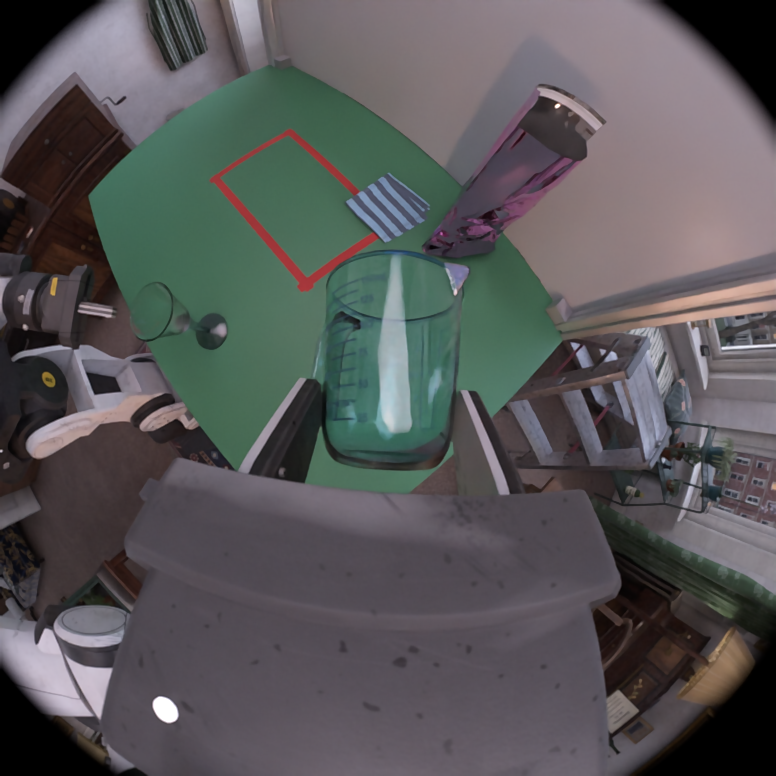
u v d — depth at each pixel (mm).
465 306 468
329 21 218
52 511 968
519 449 1364
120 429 1098
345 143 434
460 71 229
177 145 382
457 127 341
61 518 986
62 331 201
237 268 419
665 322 246
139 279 391
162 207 390
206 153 396
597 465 805
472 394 102
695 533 705
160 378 566
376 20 190
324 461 444
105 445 1080
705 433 853
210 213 407
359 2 154
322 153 429
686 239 165
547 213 353
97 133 319
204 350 416
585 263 358
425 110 350
